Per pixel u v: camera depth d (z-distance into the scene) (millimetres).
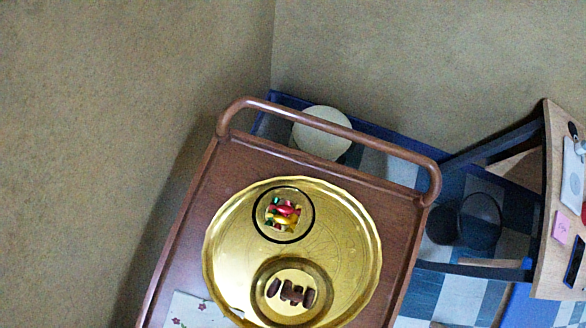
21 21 121
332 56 904
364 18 697
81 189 265
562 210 523
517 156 791
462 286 1166
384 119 1179
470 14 542
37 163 190
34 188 192
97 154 277
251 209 489
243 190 483
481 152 964
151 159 416
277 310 434
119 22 227
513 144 814
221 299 432
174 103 424
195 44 407
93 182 284
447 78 794
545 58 530
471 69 712
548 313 713
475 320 1113
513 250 1237
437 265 975
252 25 637
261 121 1320
